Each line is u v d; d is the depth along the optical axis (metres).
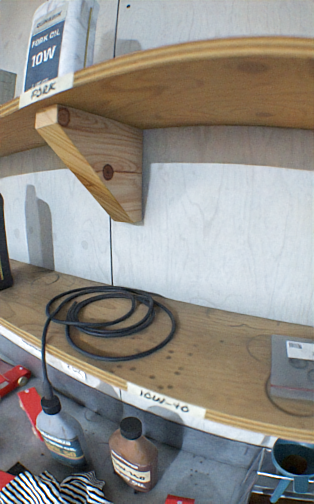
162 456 0.522
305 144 0.286
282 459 0.310
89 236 0.487
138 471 0.383
